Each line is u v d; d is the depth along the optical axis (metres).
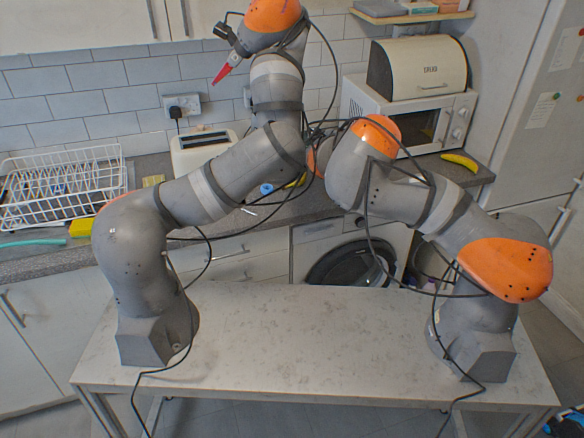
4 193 1.544
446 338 1.108
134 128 1.683
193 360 1.126
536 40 1.412
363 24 1.728
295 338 1.184
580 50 1.428
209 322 1.225
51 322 1.419
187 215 0.946
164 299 1.046
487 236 0.861
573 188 1.953
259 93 0.983
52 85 1.487
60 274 1.308
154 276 0.951
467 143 1.827
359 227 1.632
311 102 1.876
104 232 0.897
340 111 1.904
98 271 1.349
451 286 2.161
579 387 1.908
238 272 1.570
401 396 1.051
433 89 1.604
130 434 1.723
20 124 1.534
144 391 1.090
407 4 1.592
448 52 1.602
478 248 0.868
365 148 0.854
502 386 1.075
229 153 0.918
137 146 1.734
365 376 1.094
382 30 1.772
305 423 1.766
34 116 1.531
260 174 0.907
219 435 1.724
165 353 1.104
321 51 1.742
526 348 1.166
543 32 1.369
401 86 1.553
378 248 1.723
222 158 0.927
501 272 0.855
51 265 1.245
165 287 1.021
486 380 1.075
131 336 1.017
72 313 1.425
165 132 1.737
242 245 1.481
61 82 1.491
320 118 1.944
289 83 0.972
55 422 1.758
